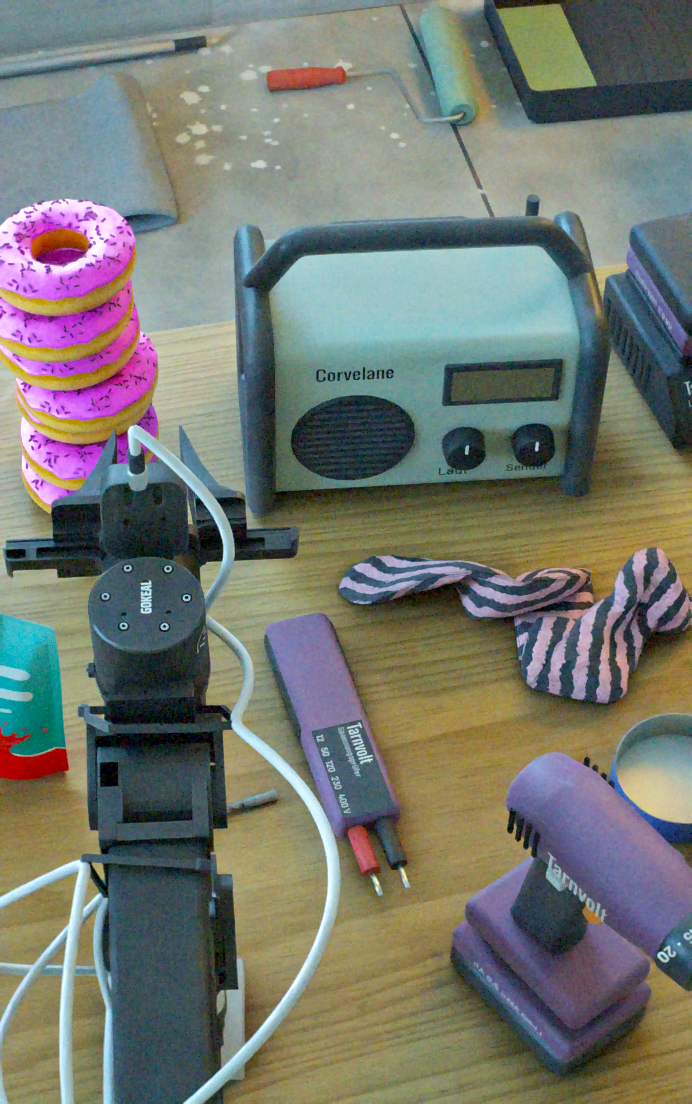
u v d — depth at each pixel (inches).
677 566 63.66
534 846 47.98
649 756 59.19
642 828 47.16
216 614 62.14
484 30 129.18
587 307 60.53
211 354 68.83
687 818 57.90
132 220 116.73
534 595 60.63
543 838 47.63
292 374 60.37
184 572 45.18
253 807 57.96
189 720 45.70
